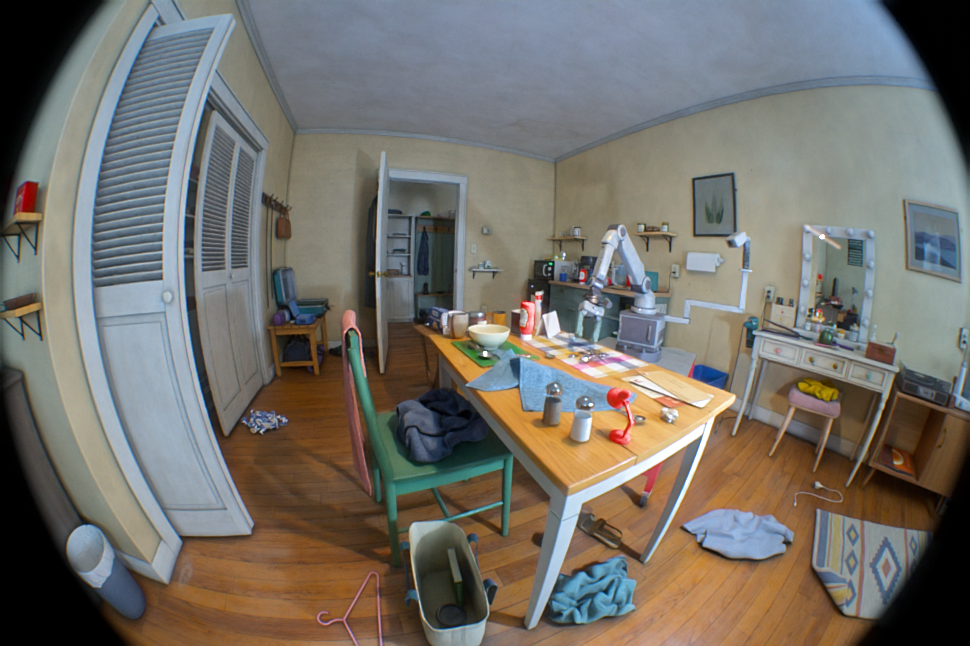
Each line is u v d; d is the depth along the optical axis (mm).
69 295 211
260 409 1673
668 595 581
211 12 446
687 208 2216
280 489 1018
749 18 666
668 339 2507
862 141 633
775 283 1536
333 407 1897
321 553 748
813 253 1185
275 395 1920
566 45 1481
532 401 649
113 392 393
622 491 1188
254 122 1436
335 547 796
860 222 830
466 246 3675
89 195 239
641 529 930
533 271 4127
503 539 948
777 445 1255
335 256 3054
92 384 286
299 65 1461
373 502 1086
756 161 1521
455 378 1026
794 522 644
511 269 3983
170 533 432
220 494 638
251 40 953
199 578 381
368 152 2984
